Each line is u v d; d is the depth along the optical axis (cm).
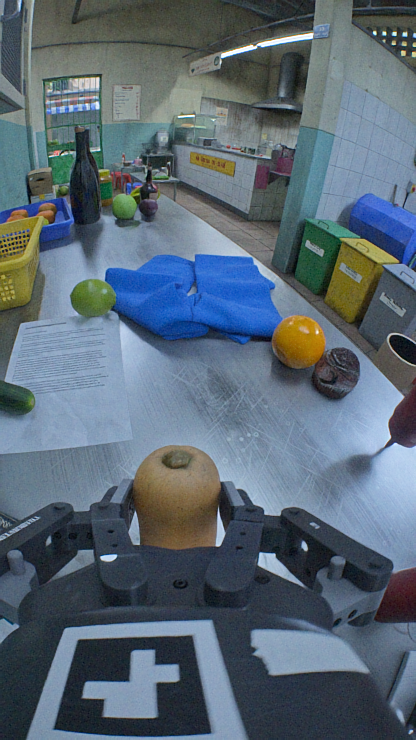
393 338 138.3
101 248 62.9
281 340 34.6
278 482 26.2
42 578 7.4
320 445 29.4
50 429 28.7
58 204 85.3
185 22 283.1
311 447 29.2
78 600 5.1
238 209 347.0
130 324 42.7
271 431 30.6
